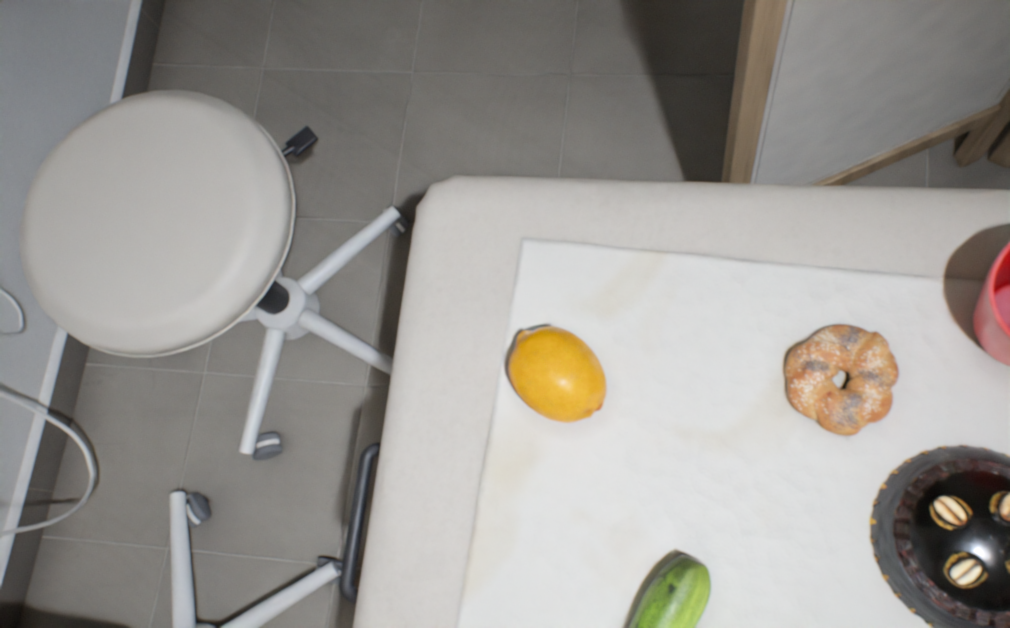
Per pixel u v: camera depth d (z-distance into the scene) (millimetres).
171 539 1540
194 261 1162
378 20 1834
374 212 1728
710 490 821
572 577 821
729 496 817
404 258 1694
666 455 834
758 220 879
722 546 807
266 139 1220
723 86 1674
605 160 1676
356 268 1706
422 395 889
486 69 1765
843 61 1058
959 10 1055
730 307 859
